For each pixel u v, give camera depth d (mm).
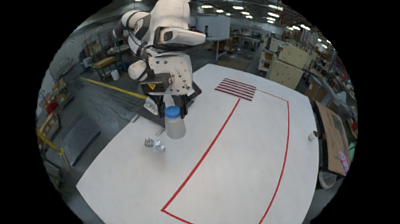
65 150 1188
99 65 2204
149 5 4609
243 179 485
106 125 1664
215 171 523
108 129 1607
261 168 514
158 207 396
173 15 150
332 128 687
